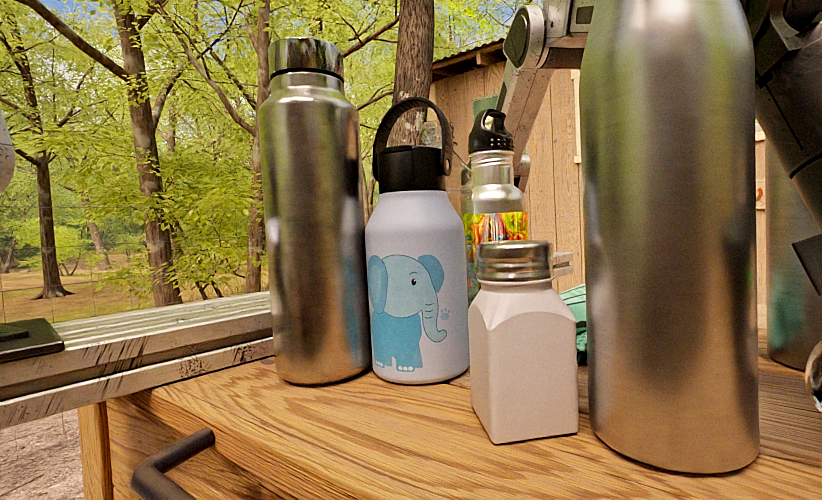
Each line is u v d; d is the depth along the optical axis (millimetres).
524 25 421
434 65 3689
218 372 328
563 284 3275
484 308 207
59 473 1830
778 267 282
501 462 187
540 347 201
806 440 192
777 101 196
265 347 358
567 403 204
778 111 196
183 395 284
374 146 313
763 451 187
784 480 165
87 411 423
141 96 3953
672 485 165
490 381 199
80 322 349
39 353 253
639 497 159
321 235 280
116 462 406
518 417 200
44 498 1662
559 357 202
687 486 164
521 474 177
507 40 474
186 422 267
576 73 3088
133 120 3958
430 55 3266
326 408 253
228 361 336
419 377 278
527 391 200
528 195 3396
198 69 3678
